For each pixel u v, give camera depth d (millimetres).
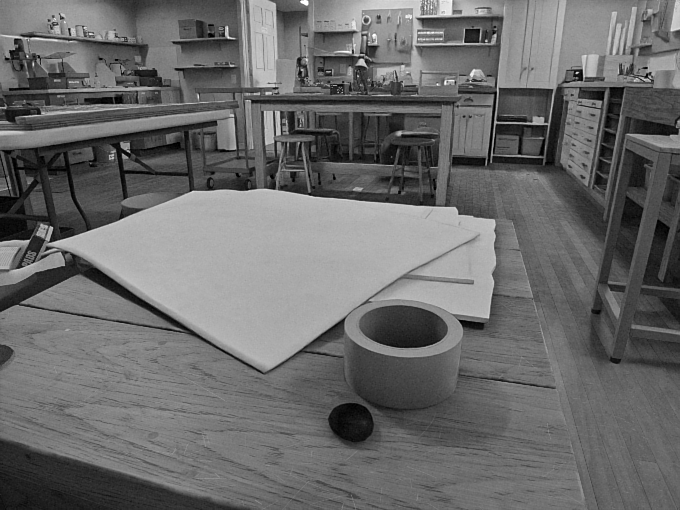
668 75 2556
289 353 432
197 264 593
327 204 880
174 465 308
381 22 5450
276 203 890
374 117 5879
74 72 5100
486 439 331
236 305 509
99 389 385
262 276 562
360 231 716
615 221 1659
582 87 4143
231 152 6225
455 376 379
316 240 673
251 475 300
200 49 6187
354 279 548
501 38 5093
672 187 2552
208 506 284
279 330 464
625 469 1051
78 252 634
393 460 313
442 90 3448
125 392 382
